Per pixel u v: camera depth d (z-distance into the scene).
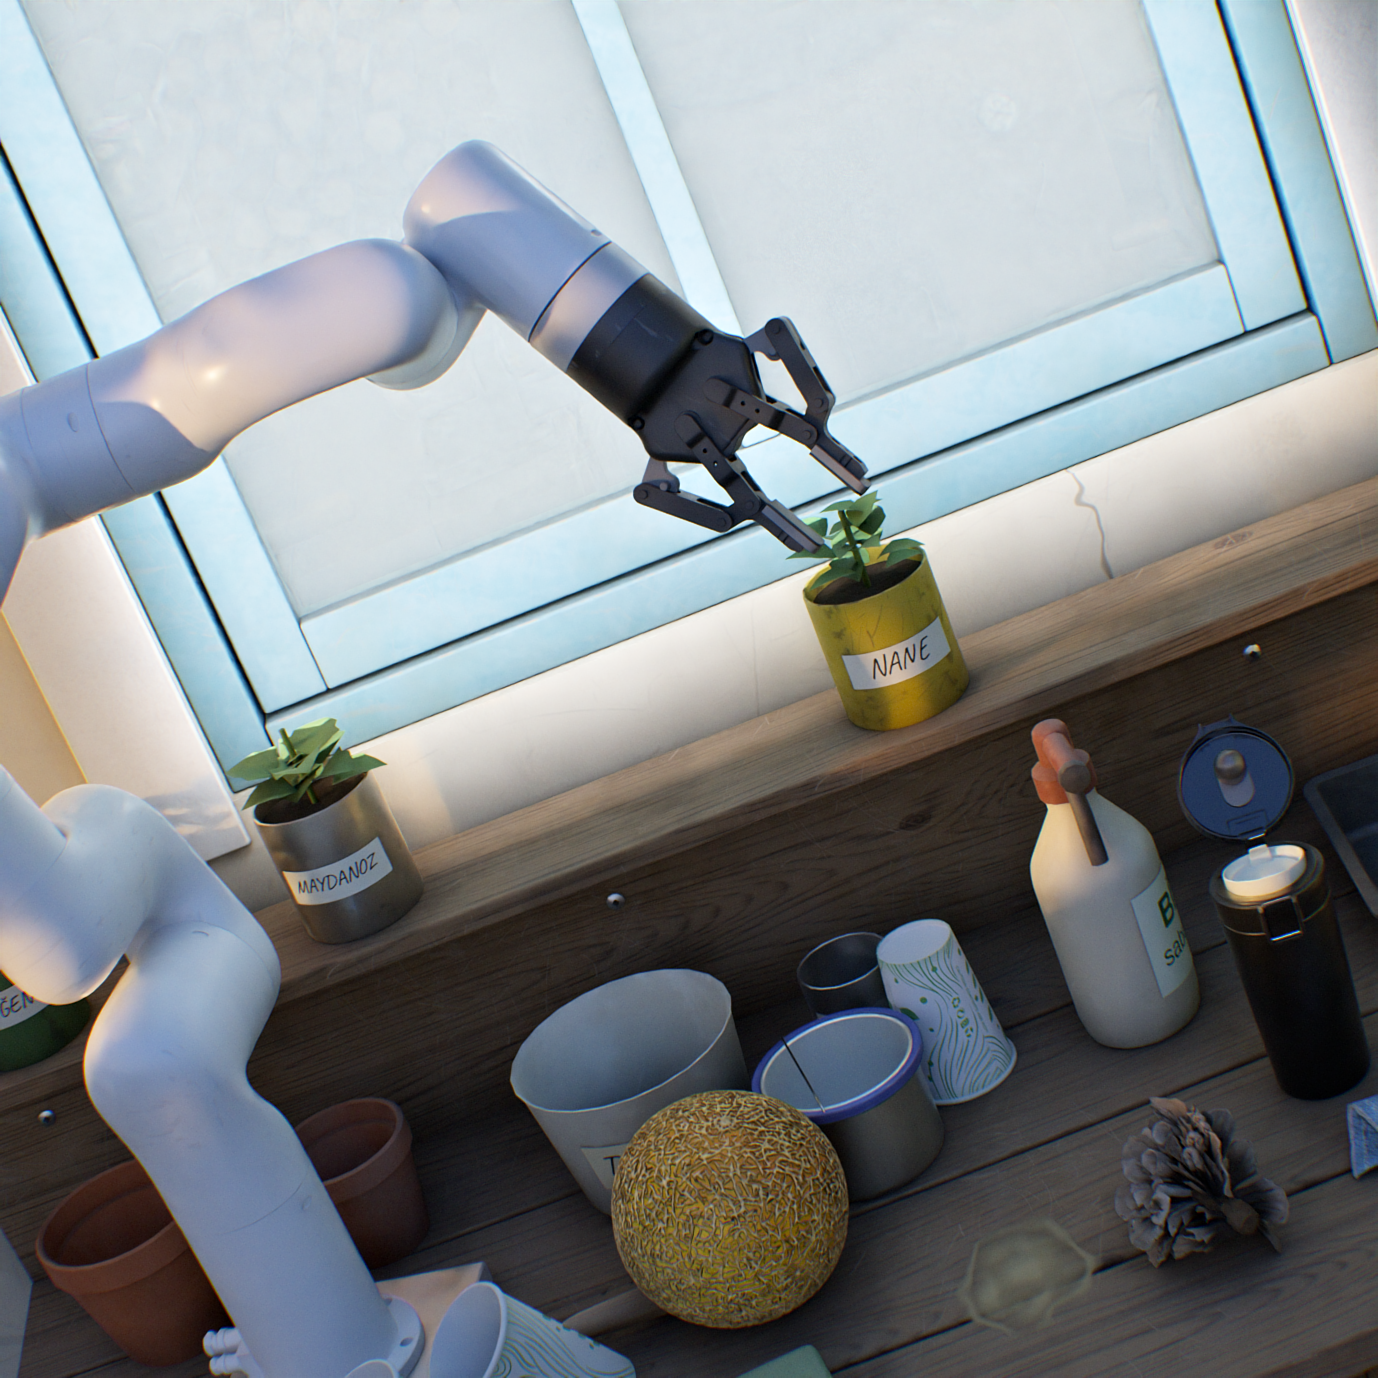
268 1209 1.679
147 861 1.680
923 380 1.911
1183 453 1.933
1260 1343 1.505
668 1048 1.928
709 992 1.880
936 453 1.941
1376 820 1.928
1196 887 1.960
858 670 1.845
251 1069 2.002
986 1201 1.720
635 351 1.491
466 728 1.952
